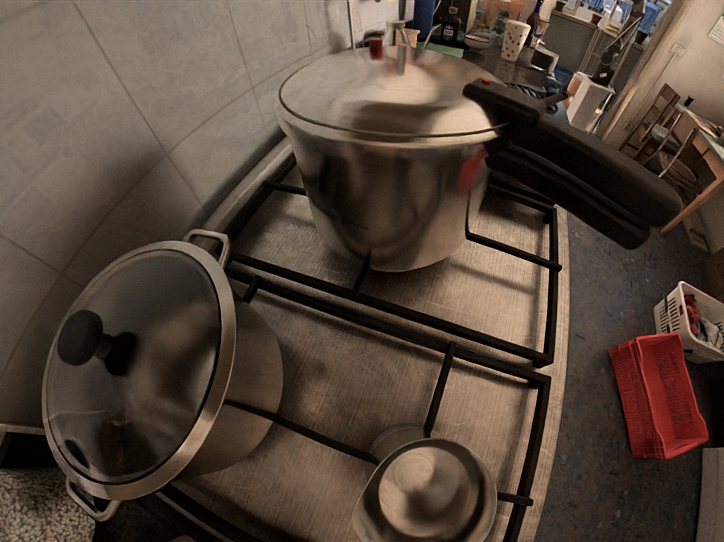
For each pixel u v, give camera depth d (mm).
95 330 114
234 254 331
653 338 1040
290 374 301
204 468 161
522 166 190
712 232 1642
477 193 228
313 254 374
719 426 958
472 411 290
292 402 287
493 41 753
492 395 298
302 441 270
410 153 156
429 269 369
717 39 911
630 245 173
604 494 905
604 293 1366
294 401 288
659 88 1491
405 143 151
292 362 307
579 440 1020
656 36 1222
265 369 211
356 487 252
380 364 311
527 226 415
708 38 950
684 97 1419
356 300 314
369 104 151
